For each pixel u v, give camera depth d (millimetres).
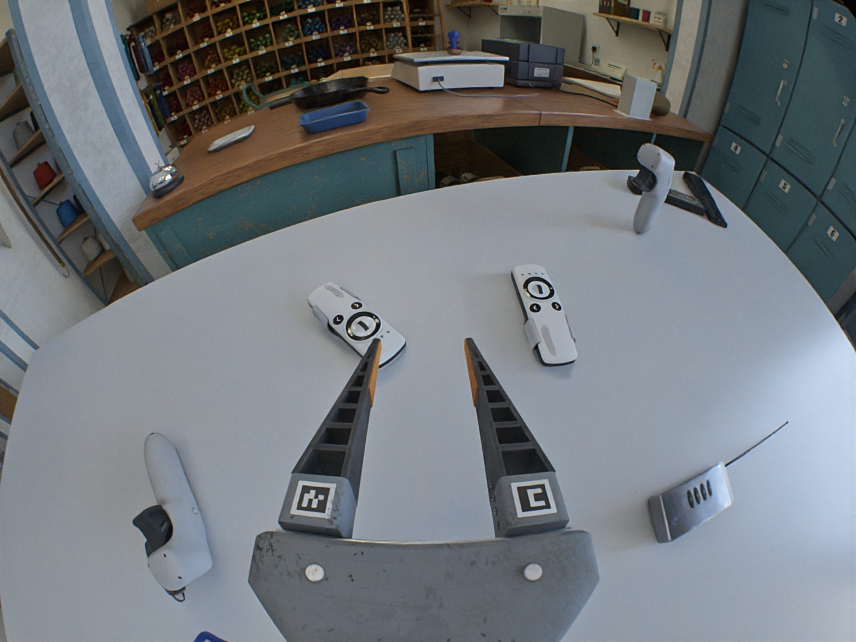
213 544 211
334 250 432
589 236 426
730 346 294
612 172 567
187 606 167
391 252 419
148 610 153
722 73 615
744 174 791
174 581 139
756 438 217
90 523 196
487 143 1088
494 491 115
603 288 363
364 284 387
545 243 417
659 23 857
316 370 319
